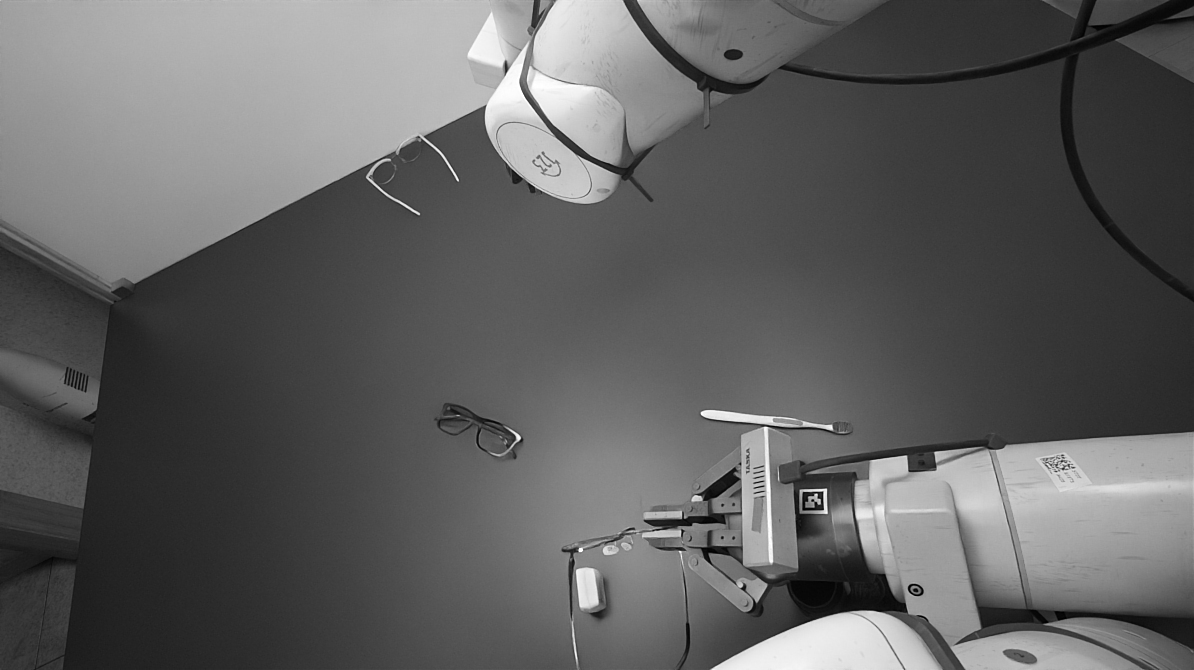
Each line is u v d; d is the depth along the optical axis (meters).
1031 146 0.819
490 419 0.836
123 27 0.889
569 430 0.794
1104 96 0.828
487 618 0.701
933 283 0.759
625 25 0.260
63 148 0.985
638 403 0.786
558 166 0.369
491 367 0.880
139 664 0.793
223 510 0.882
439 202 1.097
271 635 0.763
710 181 0.945
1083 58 0.869
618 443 0.766
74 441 1.798
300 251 1.136
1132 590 0.305
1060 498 0.322
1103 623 0.296
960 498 0.347
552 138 0.344
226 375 1.022
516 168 0.400
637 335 0.839
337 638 0.738
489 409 0.844
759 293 0.820
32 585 1.791
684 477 0.721
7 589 1.809
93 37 0.885
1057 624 0.278
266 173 1.150
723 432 0.736
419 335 0.949
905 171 0.855
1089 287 0.704
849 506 0.389
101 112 0.965
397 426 0.873
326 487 0.853
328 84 1.064
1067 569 0.316
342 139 1.154
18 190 1.009
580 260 0.936
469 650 0.688
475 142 1.157
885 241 0.807
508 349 0.888
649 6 0.244
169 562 0.862
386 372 0.929
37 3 0.831
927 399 0.690
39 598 1.759
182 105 1.002
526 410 0.827
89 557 0.906
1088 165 0.782
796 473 0.369
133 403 1.050
